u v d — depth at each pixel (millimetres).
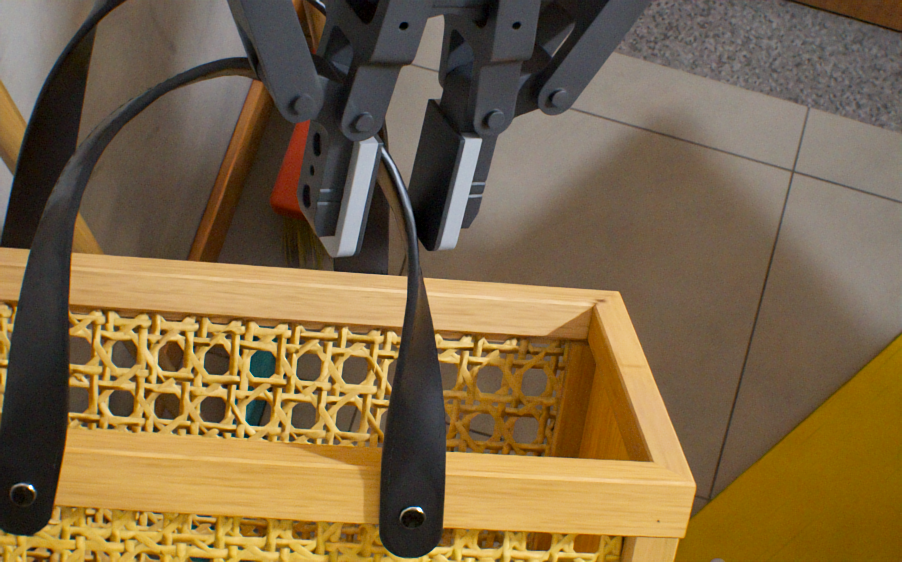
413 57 477
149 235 1554
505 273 1768
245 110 1749
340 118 486
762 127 1819
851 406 1711
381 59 474
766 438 1713
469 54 515
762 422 1719
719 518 1676
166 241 1614
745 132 1817
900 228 1783
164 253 1618
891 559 1662
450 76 515
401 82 1835
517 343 1745
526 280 1766
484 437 1714
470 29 497
